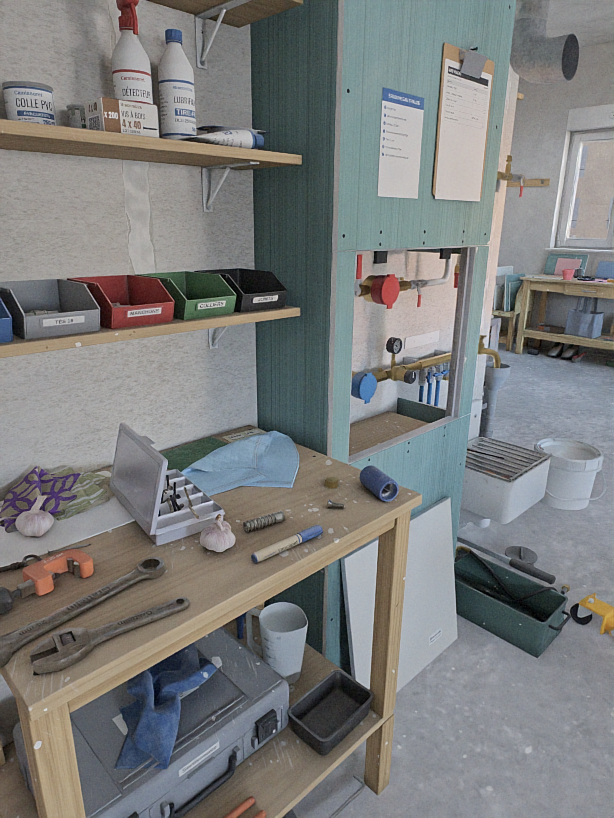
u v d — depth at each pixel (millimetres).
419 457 1601
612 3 4319
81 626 740
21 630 719
